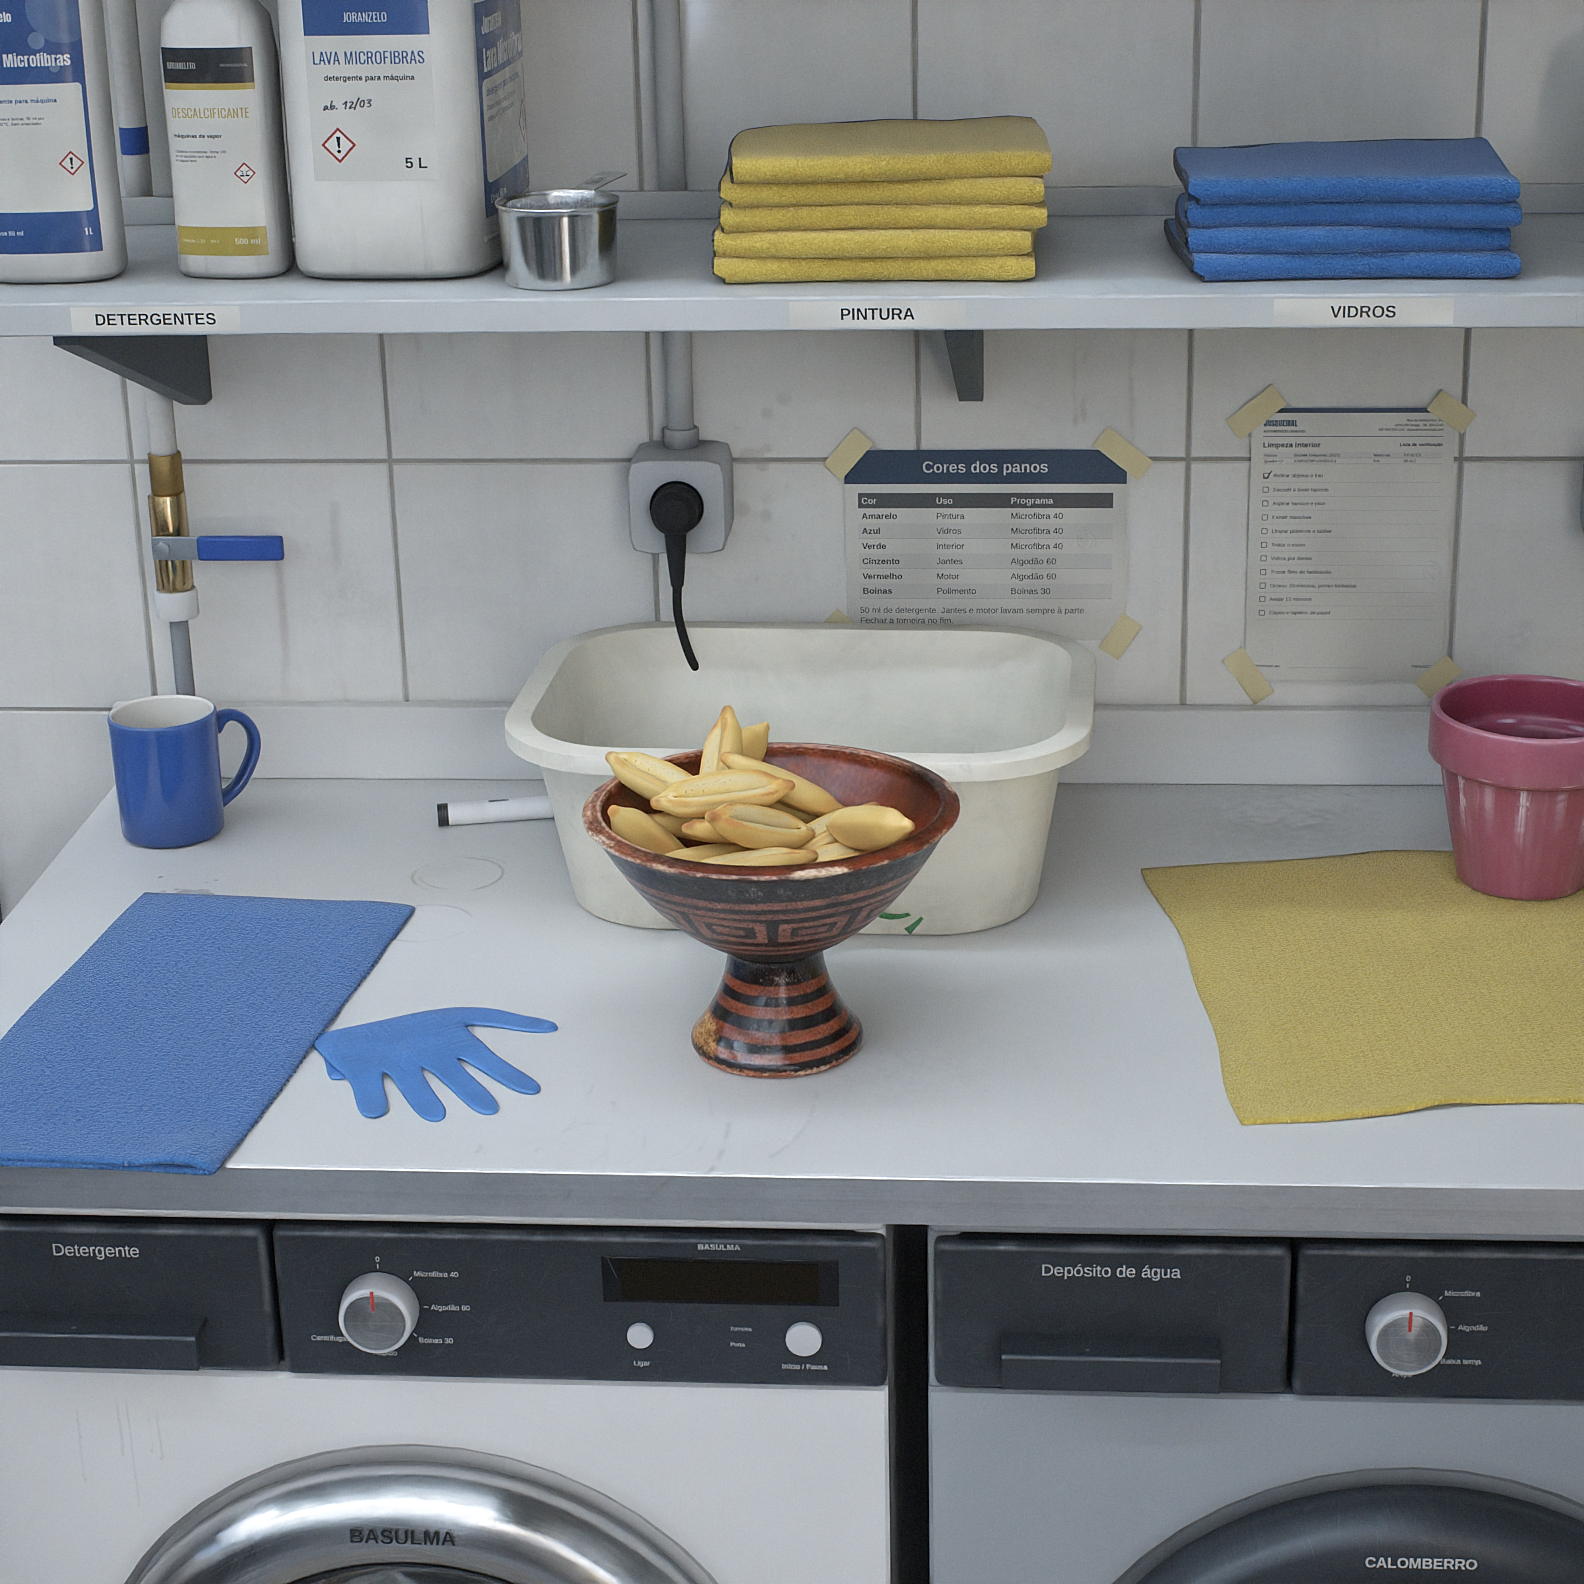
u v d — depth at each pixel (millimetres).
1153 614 2296
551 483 2296
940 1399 1861
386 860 2213
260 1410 1902
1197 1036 1903
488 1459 1912
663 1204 1753
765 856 1803
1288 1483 1865
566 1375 1869
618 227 2142
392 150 1937
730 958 1873
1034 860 2065
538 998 1979
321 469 2306
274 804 2326
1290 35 2139
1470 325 1870
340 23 1912
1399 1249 1797
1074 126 2173
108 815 2312
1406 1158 1743
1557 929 2041
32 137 1956
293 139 1952
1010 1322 1832
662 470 2226
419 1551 1875
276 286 1967
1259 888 2120
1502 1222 1715
